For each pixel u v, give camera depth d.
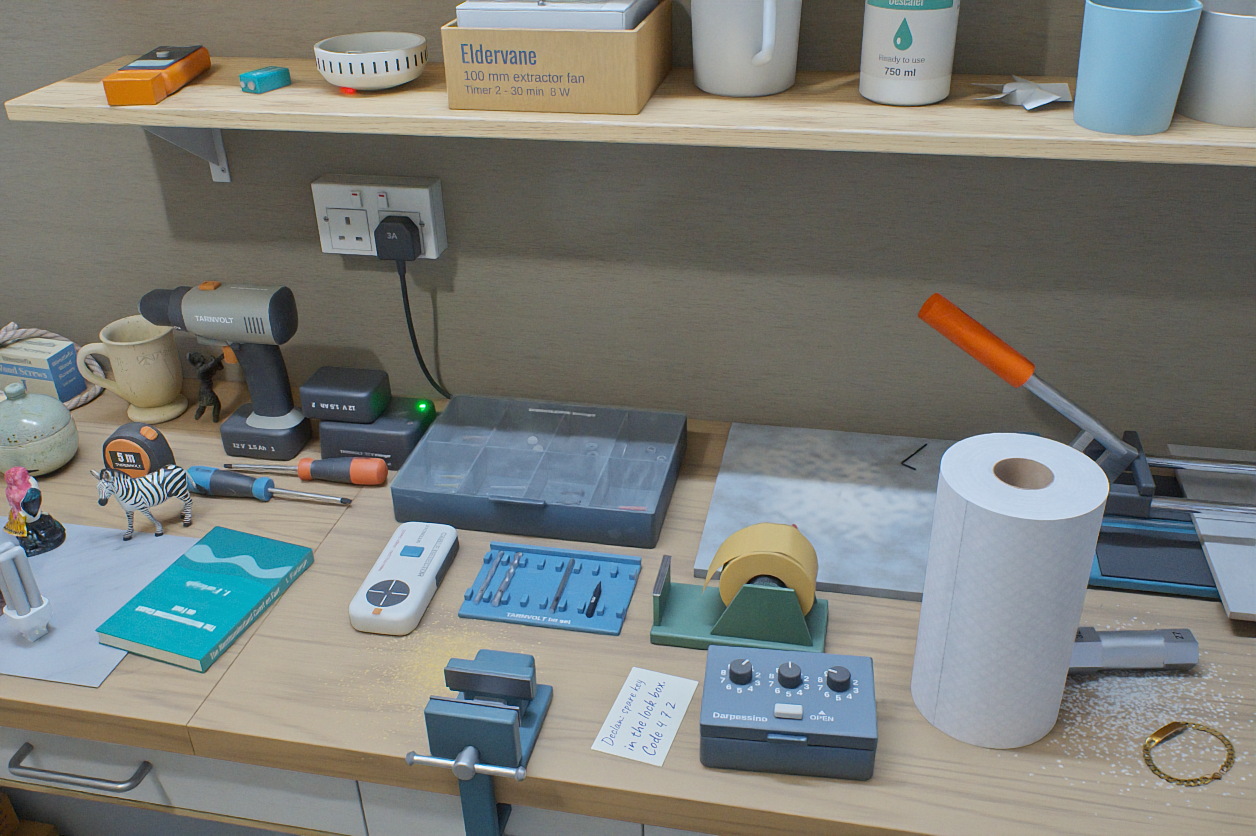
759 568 1.013
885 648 1.050
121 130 1.389
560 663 1.043
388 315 1.442
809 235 1.276
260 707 1.003
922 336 1.309
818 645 1.035
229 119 1.109
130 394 1.421
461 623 1.096
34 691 1.028
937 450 1.324
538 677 1.028
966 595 0.883
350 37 1.187
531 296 1.387
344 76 1.116
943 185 1.218
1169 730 0.943
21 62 1.370
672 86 1.139
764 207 1.271
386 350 1.470
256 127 1.107
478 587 1.133
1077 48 1.124
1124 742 0.944
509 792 0.944
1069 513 0.831
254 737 0.976
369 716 0.991
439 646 1.068
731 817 0.904
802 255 1.290
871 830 0.879
